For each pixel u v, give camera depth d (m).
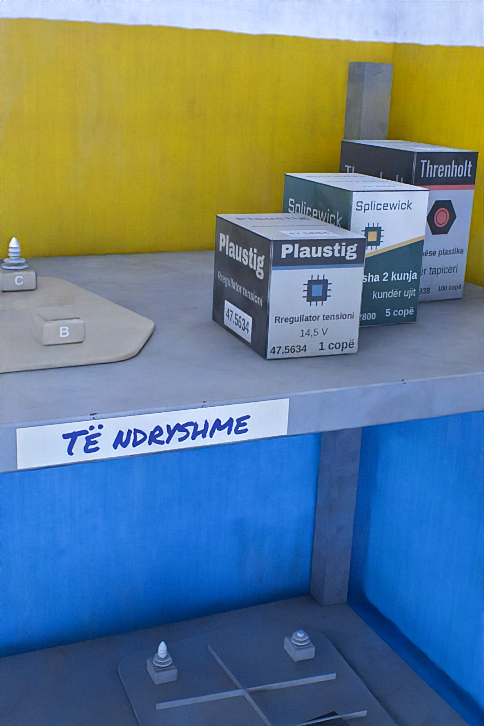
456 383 0.535
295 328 0.544
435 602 0.917
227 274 0.589
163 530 0.952
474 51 0.797
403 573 0.965
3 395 0.467
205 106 0.843
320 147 0.903
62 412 0.448
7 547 0.885
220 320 0.606
